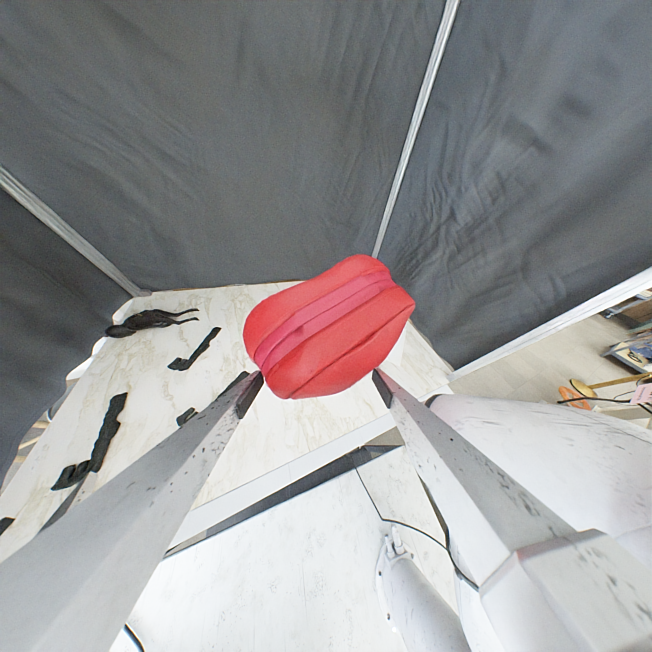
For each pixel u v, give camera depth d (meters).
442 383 0.431
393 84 0.354
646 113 0.179
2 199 0.263
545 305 0.278
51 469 0.226
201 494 0.234
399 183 0.488
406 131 0.422
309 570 0.336
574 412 0.095
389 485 0.448
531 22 0.230
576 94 0.211
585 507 0.068
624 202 0.195
